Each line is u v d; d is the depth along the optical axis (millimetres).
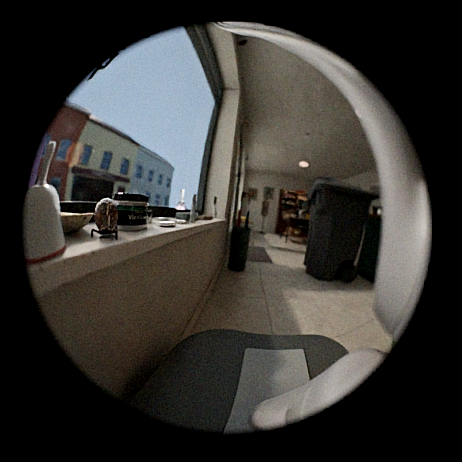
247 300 776
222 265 1302
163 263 267
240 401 52
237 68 558
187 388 74
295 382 71
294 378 82
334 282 942
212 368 133
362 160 1541
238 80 764
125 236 151
